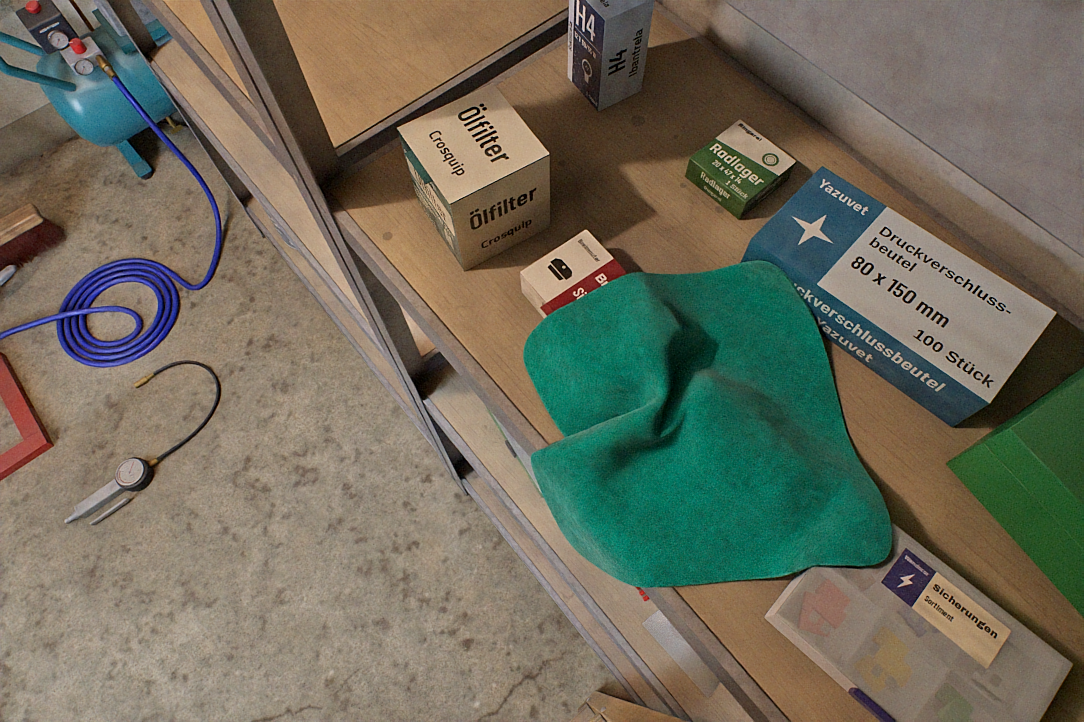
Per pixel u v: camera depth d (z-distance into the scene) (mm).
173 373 1645
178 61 1289
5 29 1676
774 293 524
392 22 682
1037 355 514
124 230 1823
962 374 458
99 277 1752
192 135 1954
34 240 1745
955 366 460
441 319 542
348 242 621
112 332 1696
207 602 1424
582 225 574
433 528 1473
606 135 614
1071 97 80
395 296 591
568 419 499
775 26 107
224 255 1781
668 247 563
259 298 1724
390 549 1458
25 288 1757
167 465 1550
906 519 467
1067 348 515
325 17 687
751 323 529
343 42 672
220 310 1713
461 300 548
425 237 574
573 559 892
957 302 480
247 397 1613
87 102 1638
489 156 496
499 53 661
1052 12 76
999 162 91
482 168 491
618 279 513
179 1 704
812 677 429
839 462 470
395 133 639
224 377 1636
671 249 562
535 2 687
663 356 475
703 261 556
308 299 1718
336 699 1342
